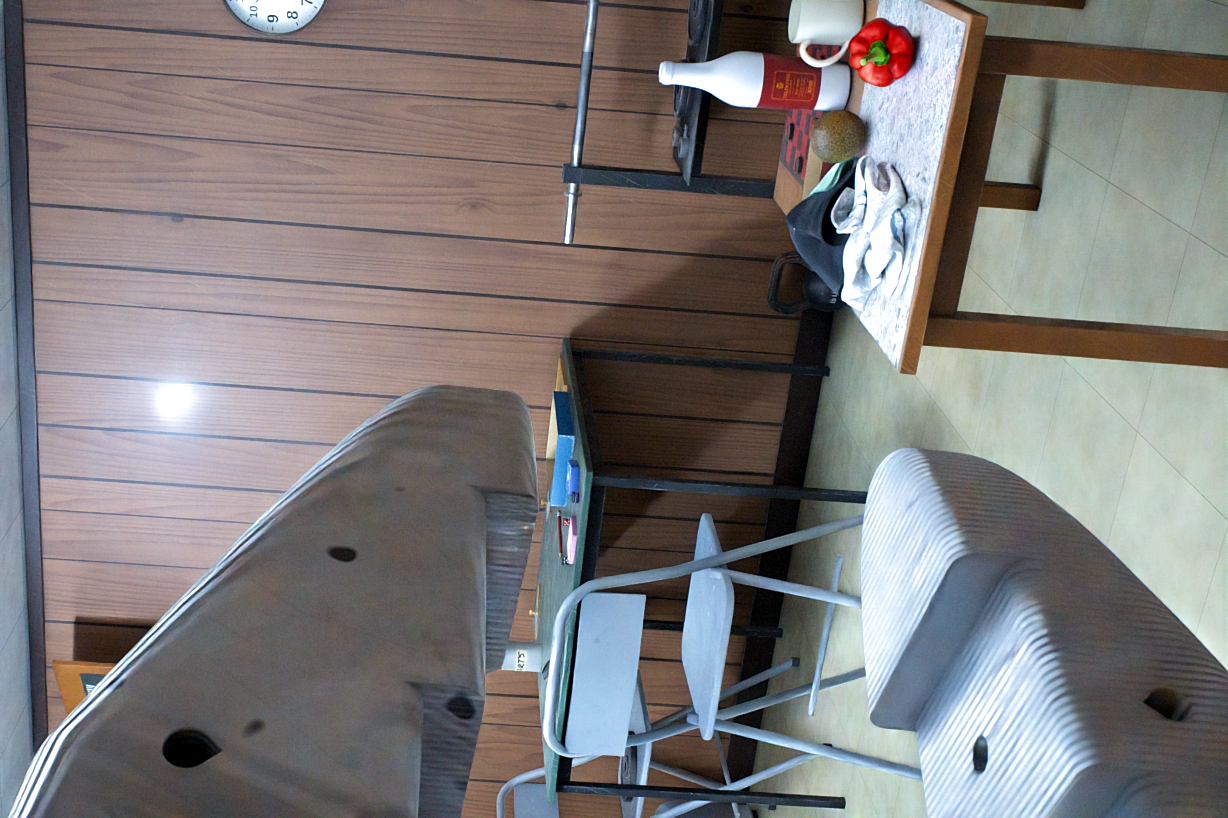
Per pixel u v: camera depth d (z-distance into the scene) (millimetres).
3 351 3979
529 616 4469
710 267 4065
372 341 4129
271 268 4045
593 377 4181
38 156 3918
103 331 4104
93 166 3930
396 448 59
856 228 2074
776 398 4215
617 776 4693
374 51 3830
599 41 3831
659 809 4567
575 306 4101
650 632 4497
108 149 3914
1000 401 2882
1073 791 52
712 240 4037
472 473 59
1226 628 2031
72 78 3843
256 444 4241
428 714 51
